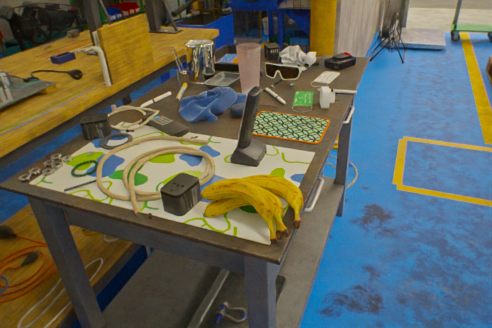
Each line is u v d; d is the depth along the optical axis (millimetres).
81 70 1436
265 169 906
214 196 730
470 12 5884
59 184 891
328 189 1830
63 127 1142
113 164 957
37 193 866
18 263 1479
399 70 3795
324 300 1531
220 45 2479
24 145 1031
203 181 857
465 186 2130
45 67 1490
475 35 4761
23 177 917
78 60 1552
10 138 976
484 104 3031
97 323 1211
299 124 1096
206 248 863
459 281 1581
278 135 1045
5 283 1396
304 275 1391
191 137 1040
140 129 1119
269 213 683
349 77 1414
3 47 3235
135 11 4593
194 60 1385
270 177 810
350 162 2395
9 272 1441
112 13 4302
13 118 1083
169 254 1511
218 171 908
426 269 1642
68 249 1049
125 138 1074
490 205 1982
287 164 920
